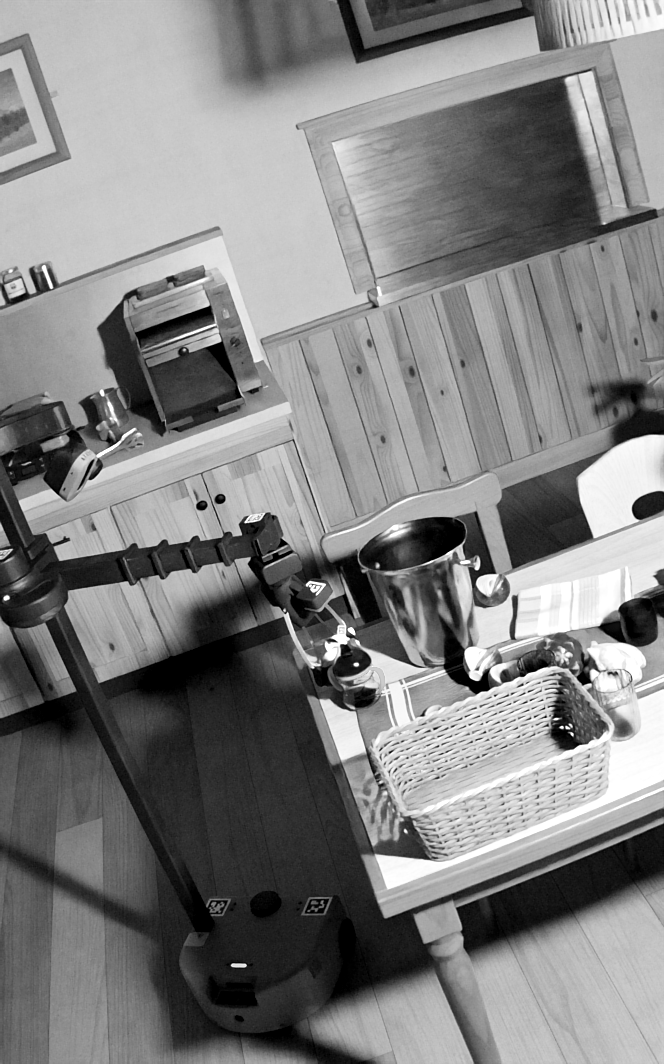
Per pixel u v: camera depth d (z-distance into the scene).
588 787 1.688
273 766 3.399
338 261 4.314
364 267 4.324
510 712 1.945
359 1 3.967
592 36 1.547
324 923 2.466
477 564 2.068
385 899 1.613
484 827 1.632
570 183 4.529
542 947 2.411
